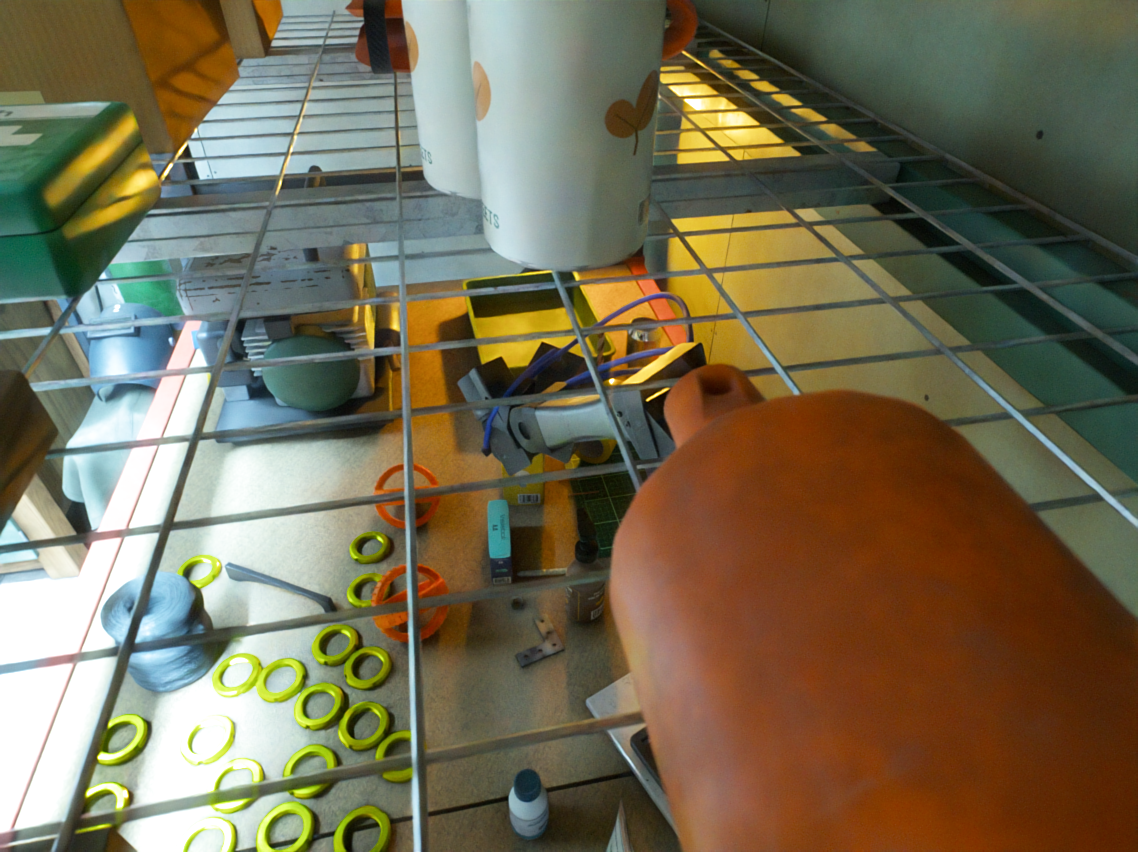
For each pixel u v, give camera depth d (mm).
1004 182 682
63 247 436
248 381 1178
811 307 462
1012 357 556
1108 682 123
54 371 2223
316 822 739
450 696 850
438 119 553
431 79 536
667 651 170
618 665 883
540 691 855
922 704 124
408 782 771
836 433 171
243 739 808
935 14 744
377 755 785
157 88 646
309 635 915
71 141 468
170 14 692
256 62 1039
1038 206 587
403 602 279
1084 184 599
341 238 626
